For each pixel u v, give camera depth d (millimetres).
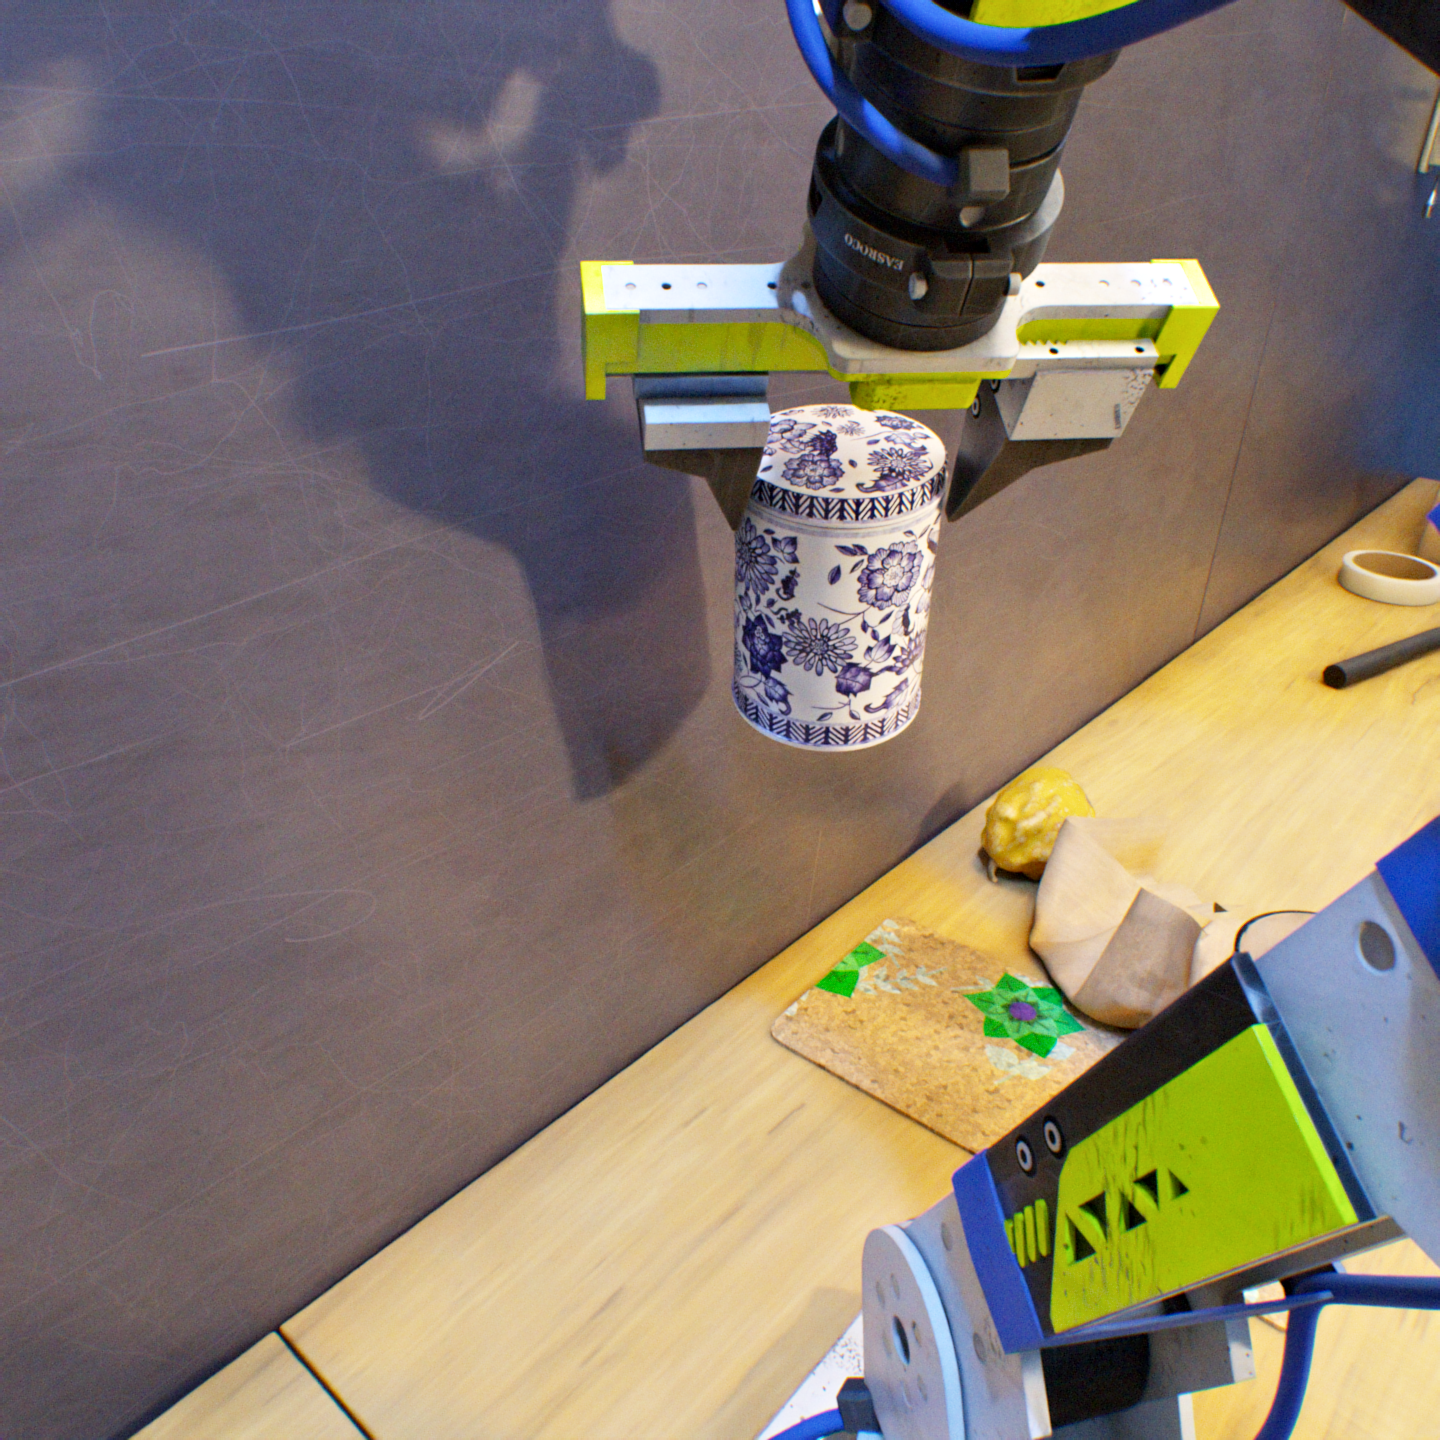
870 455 420
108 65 290
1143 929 608
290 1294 485
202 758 373
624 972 588
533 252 403
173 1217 425
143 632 345
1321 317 1072
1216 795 869
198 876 386
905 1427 325
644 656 518
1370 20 136
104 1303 415
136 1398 441
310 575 380
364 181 349
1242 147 815
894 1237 321
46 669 327
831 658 442
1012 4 243
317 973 438
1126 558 909
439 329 385
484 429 412
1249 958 177
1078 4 246
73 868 353
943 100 273
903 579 429
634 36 404
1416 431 1523
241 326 336
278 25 317
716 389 359
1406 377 1386
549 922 530
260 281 336
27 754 331
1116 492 852
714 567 534
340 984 448
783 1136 577
